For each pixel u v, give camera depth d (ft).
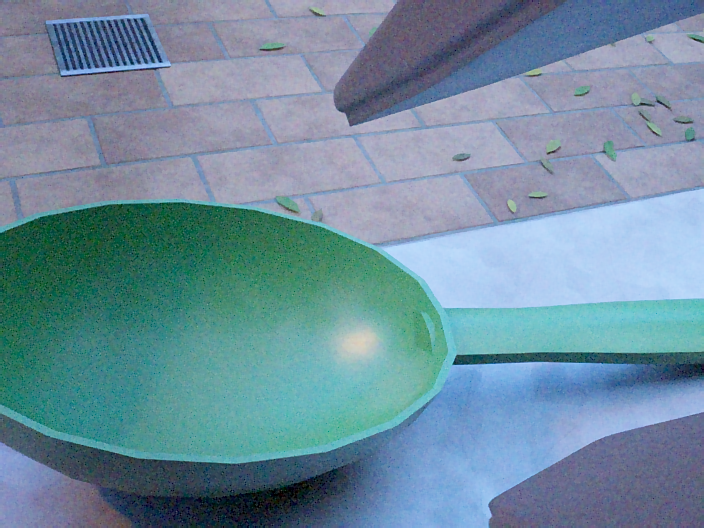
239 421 0.607
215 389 0.618
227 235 0.638
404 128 5.927
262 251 0.652
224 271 0.643
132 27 5.901
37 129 4.902
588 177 6.088
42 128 4.921
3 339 0.529
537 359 0.676
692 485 0.200
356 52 6.452
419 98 0.196
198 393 0.610
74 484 0.542
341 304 0.666
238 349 0.639
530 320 0.684
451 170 5.723
